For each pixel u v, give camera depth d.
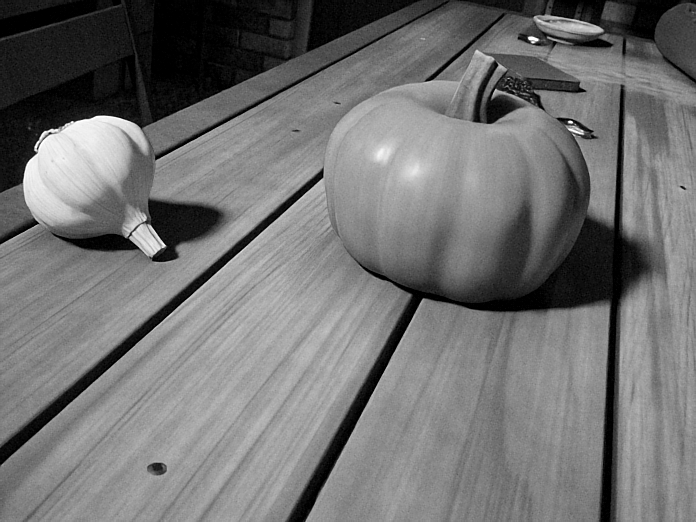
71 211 0.359
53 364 0.297
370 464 0.275
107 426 0.272
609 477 0.303
